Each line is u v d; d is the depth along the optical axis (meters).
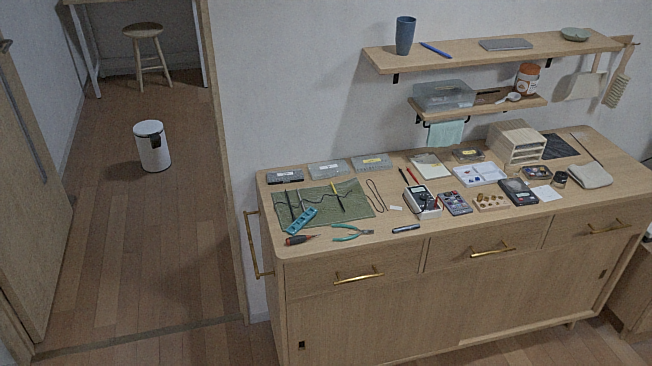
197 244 2.426
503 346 1.983
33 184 2.095
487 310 1.753
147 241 2.437
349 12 1.353
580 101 1.789
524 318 1.860
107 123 3.359
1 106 1.889
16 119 2.015
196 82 3.900
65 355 1.915
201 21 1.321
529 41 1.486
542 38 1.508
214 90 1.377
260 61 1.370
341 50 1.415
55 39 3.133
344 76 1.469
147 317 2.068
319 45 1.388
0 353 1.775
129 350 1.939
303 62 1.406
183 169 2.938
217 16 1.265
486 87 1.636
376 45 1.435
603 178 1.536
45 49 2.900
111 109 3.520
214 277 2.254
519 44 1.440
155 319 2.061
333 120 1.553
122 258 2.340
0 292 1.733
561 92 1.738
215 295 2.169
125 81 3.893
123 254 2.362
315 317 1.477
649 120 1.951
